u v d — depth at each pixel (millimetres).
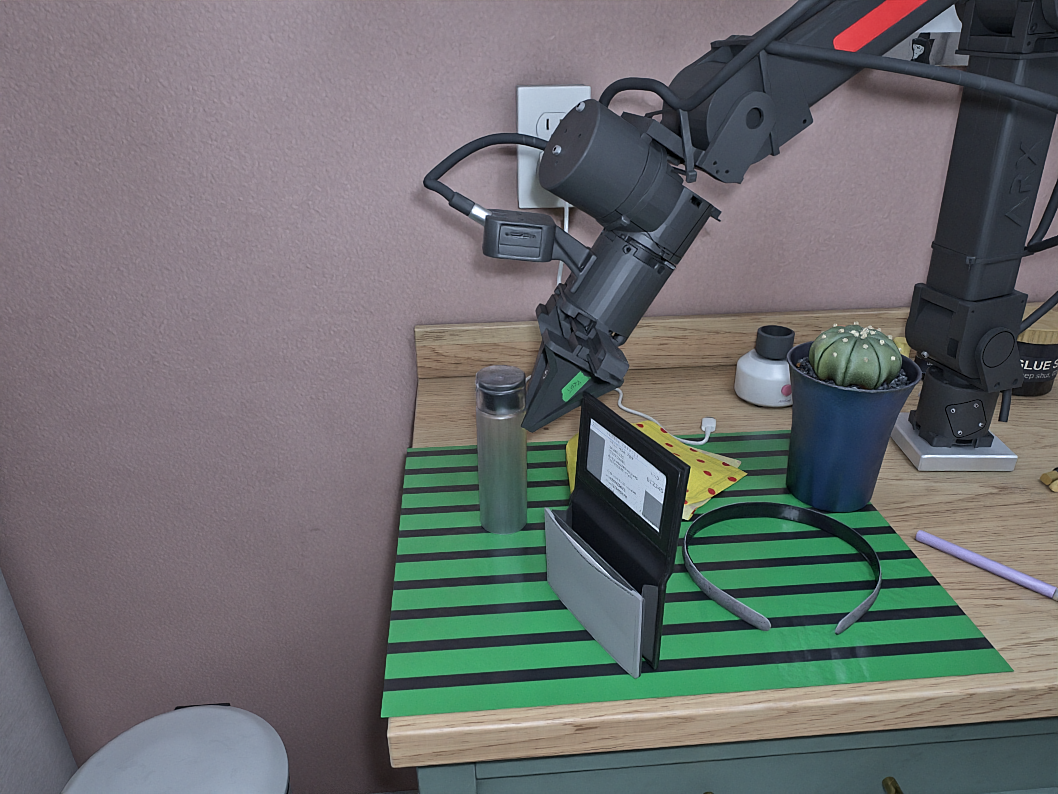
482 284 855
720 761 530
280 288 838
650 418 787
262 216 803
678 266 865
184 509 951
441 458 723
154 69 734
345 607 1039
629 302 531
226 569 996
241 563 993
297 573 1008
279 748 948
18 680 993
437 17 735
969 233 615
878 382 589
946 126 821
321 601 1031
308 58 741
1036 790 572
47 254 802
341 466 943
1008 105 563
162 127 757
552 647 508
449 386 864
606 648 503
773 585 561
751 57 433
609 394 843
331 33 733
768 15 759
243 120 761
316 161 783
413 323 869
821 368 605
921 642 510
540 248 516
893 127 817
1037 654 502
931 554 594
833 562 584
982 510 645
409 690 477
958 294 637
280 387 890
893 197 851
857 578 568
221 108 754
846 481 624
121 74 734
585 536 537
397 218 816
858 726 481
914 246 879
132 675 1060
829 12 487
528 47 753
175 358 863
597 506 520
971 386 681
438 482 687
